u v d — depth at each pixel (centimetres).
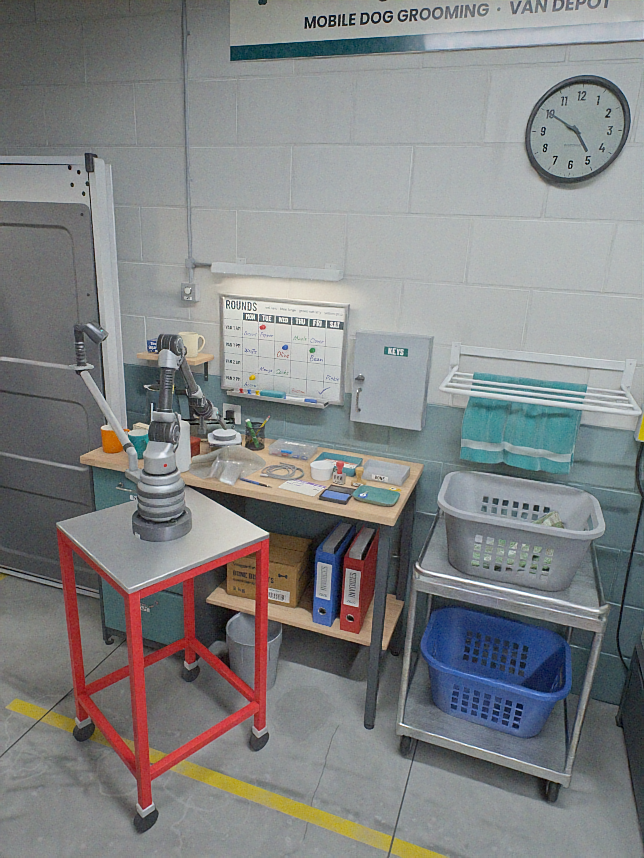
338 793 187.8
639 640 220.1
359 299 219.9
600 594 175.2
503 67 183.9
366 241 212.9
